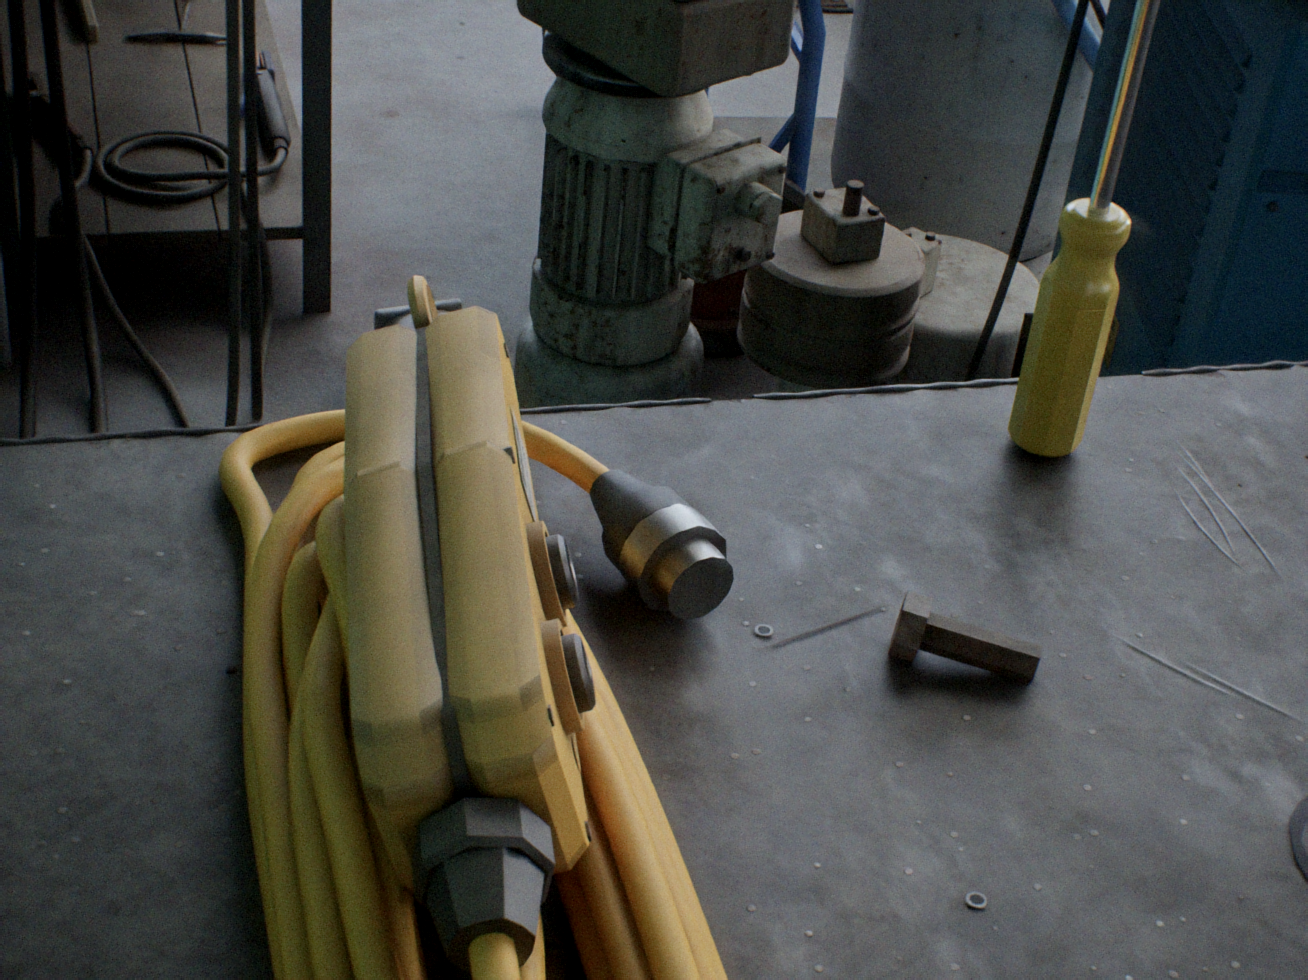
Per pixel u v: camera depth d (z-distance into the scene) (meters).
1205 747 0.738
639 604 0.773
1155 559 0.825
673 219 2.163
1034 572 0.811
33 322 2.472
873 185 2.795
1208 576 0.819
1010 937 0.657
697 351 2.350
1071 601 0.798
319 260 2.699
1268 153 1.718
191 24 3.123
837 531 0.821
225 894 0.643
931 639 0.753
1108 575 0.813
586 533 0.805
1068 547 0.826
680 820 0.685
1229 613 0.801
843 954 0.645
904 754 0.720
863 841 0.685
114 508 0.792
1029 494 0.853
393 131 3.174
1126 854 0.691
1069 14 2.578
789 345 2.290
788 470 0.852
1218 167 1.807
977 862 0.682
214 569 0.768
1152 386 0.928
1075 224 0.815
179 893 0.642
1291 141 1.712
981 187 2.726
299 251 2.863
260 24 3.146
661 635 0.760
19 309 2.639
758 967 0.638
